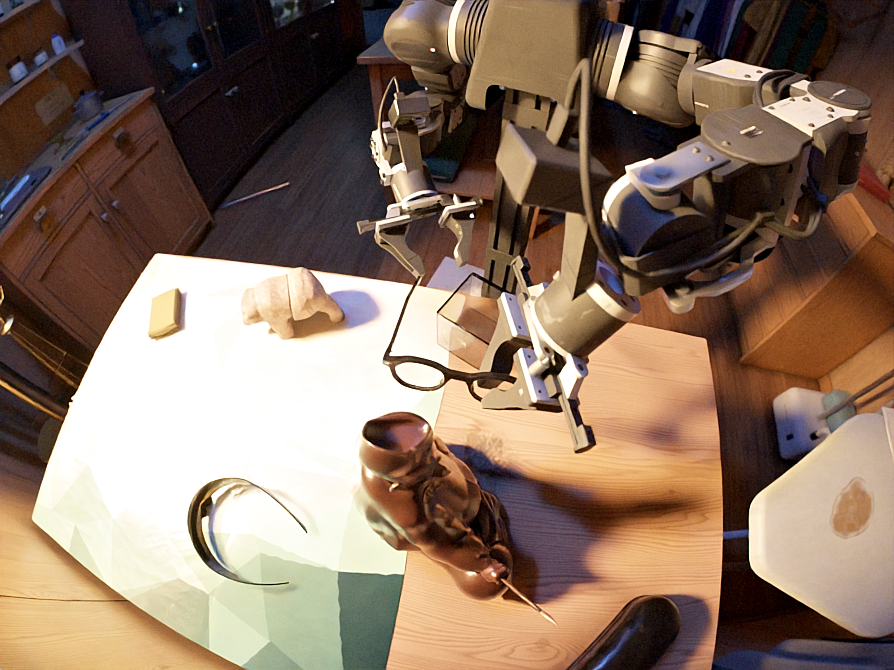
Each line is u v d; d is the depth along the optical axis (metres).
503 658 0.316
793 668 0.287
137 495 0.375
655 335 0.532
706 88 0.260
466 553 0.297
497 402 0.299
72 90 0.941
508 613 0.344
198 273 0.573
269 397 0.464
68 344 1.188
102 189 1.031
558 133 0.150
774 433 1.303
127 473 0.388
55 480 0.357
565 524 0.396
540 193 0.151
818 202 0.168
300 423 0.448
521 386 0.274
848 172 0.179
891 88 0.766
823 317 1.083
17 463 0.530
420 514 0.269
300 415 0.453
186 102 1.395
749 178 0.167
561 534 0.390
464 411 0.466
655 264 0.191
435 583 0.360
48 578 0.228
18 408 1.002
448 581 0.362
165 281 0.563
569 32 0.299
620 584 0.357
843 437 0.409
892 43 0.646
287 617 0.326
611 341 0.524
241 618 0.318
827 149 0.146
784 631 0.620
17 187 0.757
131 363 0.477
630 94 0.335
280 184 1.984
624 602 0.345
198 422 0.438
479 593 0.305
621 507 0.405
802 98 0.169
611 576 0.362
